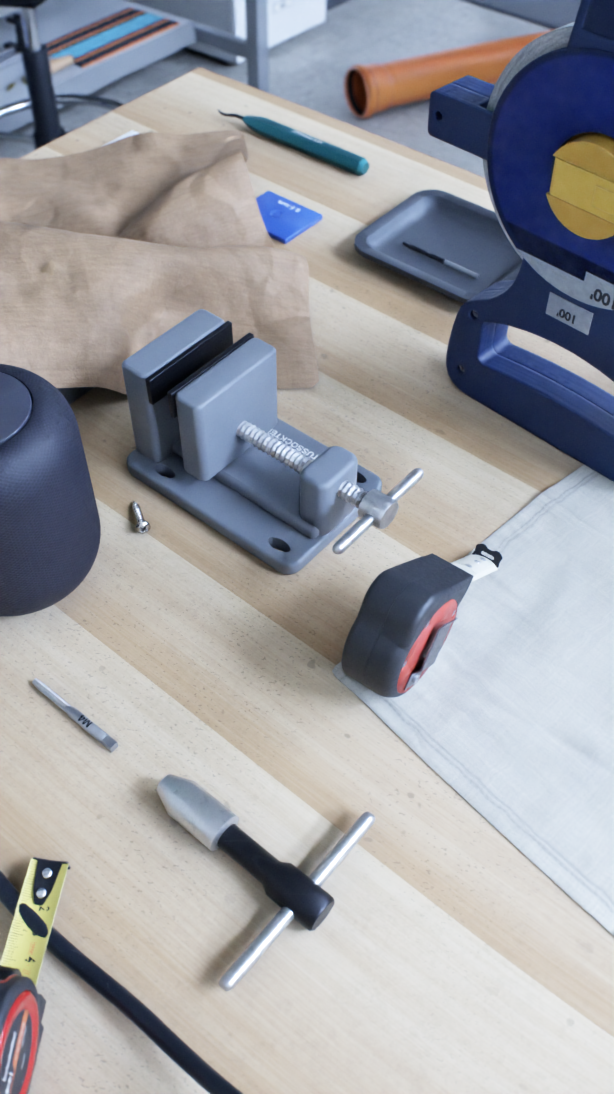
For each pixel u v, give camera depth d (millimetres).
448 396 586
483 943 385
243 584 498
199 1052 360
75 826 417
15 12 2591
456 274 657
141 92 2631
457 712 449
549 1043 360
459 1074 354
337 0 2976
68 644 476
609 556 505
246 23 2404
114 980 370
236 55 2501
